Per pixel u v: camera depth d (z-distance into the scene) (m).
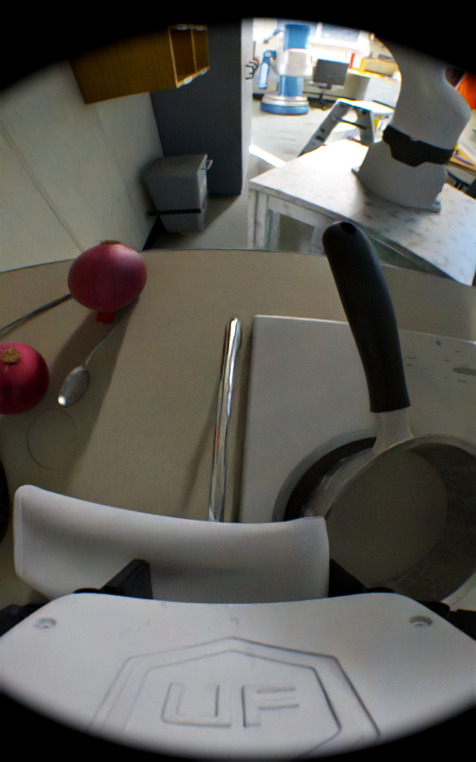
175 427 0.236
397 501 0.193
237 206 1.469
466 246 0.345
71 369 0.249
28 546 0.152
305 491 0.200
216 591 0.100
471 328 0.268
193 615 0.050
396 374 0.151
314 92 2.253
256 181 0.369
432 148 0.237
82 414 0.237
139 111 0.717
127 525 0.124
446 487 0.193
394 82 1.575
